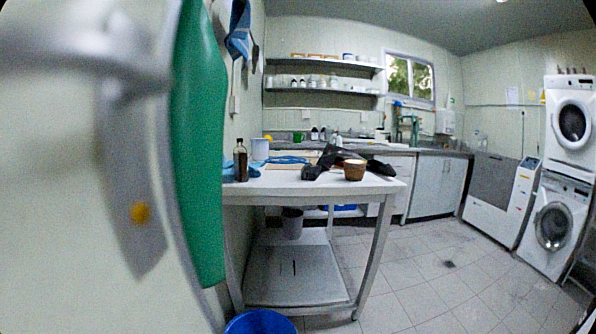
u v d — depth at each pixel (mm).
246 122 1240
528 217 779
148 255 111
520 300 384
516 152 1155
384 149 1502
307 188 544
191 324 155
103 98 68
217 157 371
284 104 1994
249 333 613
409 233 1588
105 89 68
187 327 145
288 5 1522
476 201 1421
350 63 1724
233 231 914
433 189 1640
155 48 112
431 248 1290
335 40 1825
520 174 838
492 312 463
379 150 1537
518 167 862
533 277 449
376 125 2081
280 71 1903
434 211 1706
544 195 561
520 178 837
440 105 2030
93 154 70
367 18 1643
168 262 145
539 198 617
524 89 863
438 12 1100
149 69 63
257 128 1720
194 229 334
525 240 707
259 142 932
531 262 565
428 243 1371
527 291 395
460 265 983
